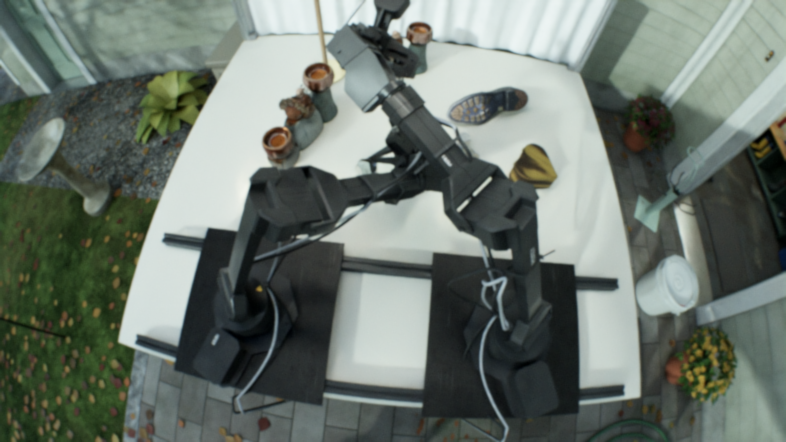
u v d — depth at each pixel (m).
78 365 1.225
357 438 1.261
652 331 1.498
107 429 1.108
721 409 1.131
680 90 1.765
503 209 0.399
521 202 0.414
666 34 1.473
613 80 1.931
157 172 1.779
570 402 0.643
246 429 1.233
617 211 0.910
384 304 0.766
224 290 0.582
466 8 1.055
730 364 1.032
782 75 0.867
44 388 1.104
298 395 0.633
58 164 1.231
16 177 1.720
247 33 1.146
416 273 0.771
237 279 0.496
